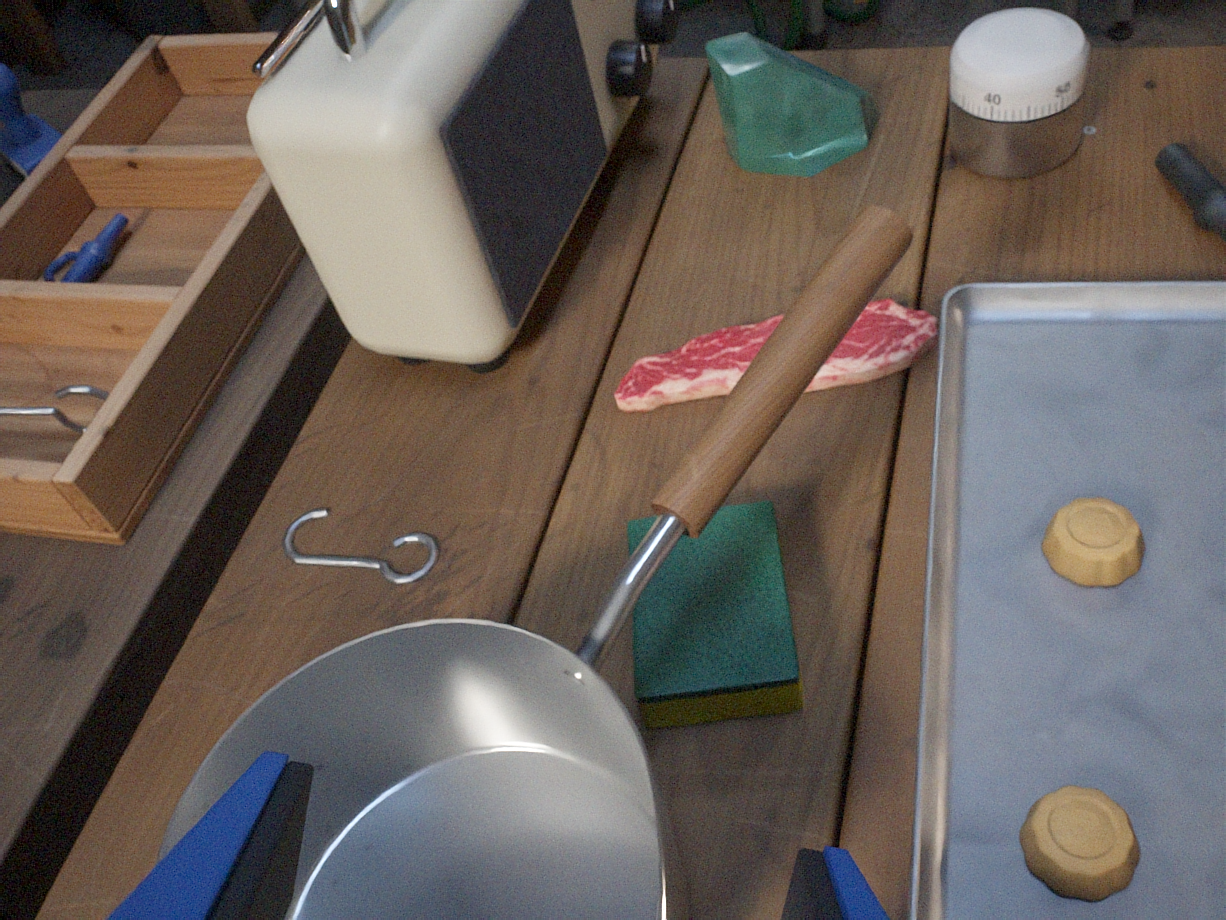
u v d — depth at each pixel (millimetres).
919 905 374
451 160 487
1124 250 557
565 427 550
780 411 402
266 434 647
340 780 423
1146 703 413
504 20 517
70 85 2442
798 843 407
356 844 429
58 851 525
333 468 560
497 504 528
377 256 518
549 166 567
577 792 426
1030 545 461
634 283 613
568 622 481
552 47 555
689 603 448
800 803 416
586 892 403
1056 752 408
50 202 742
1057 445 489
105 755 549
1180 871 376
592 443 541
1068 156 599
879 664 444
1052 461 484
